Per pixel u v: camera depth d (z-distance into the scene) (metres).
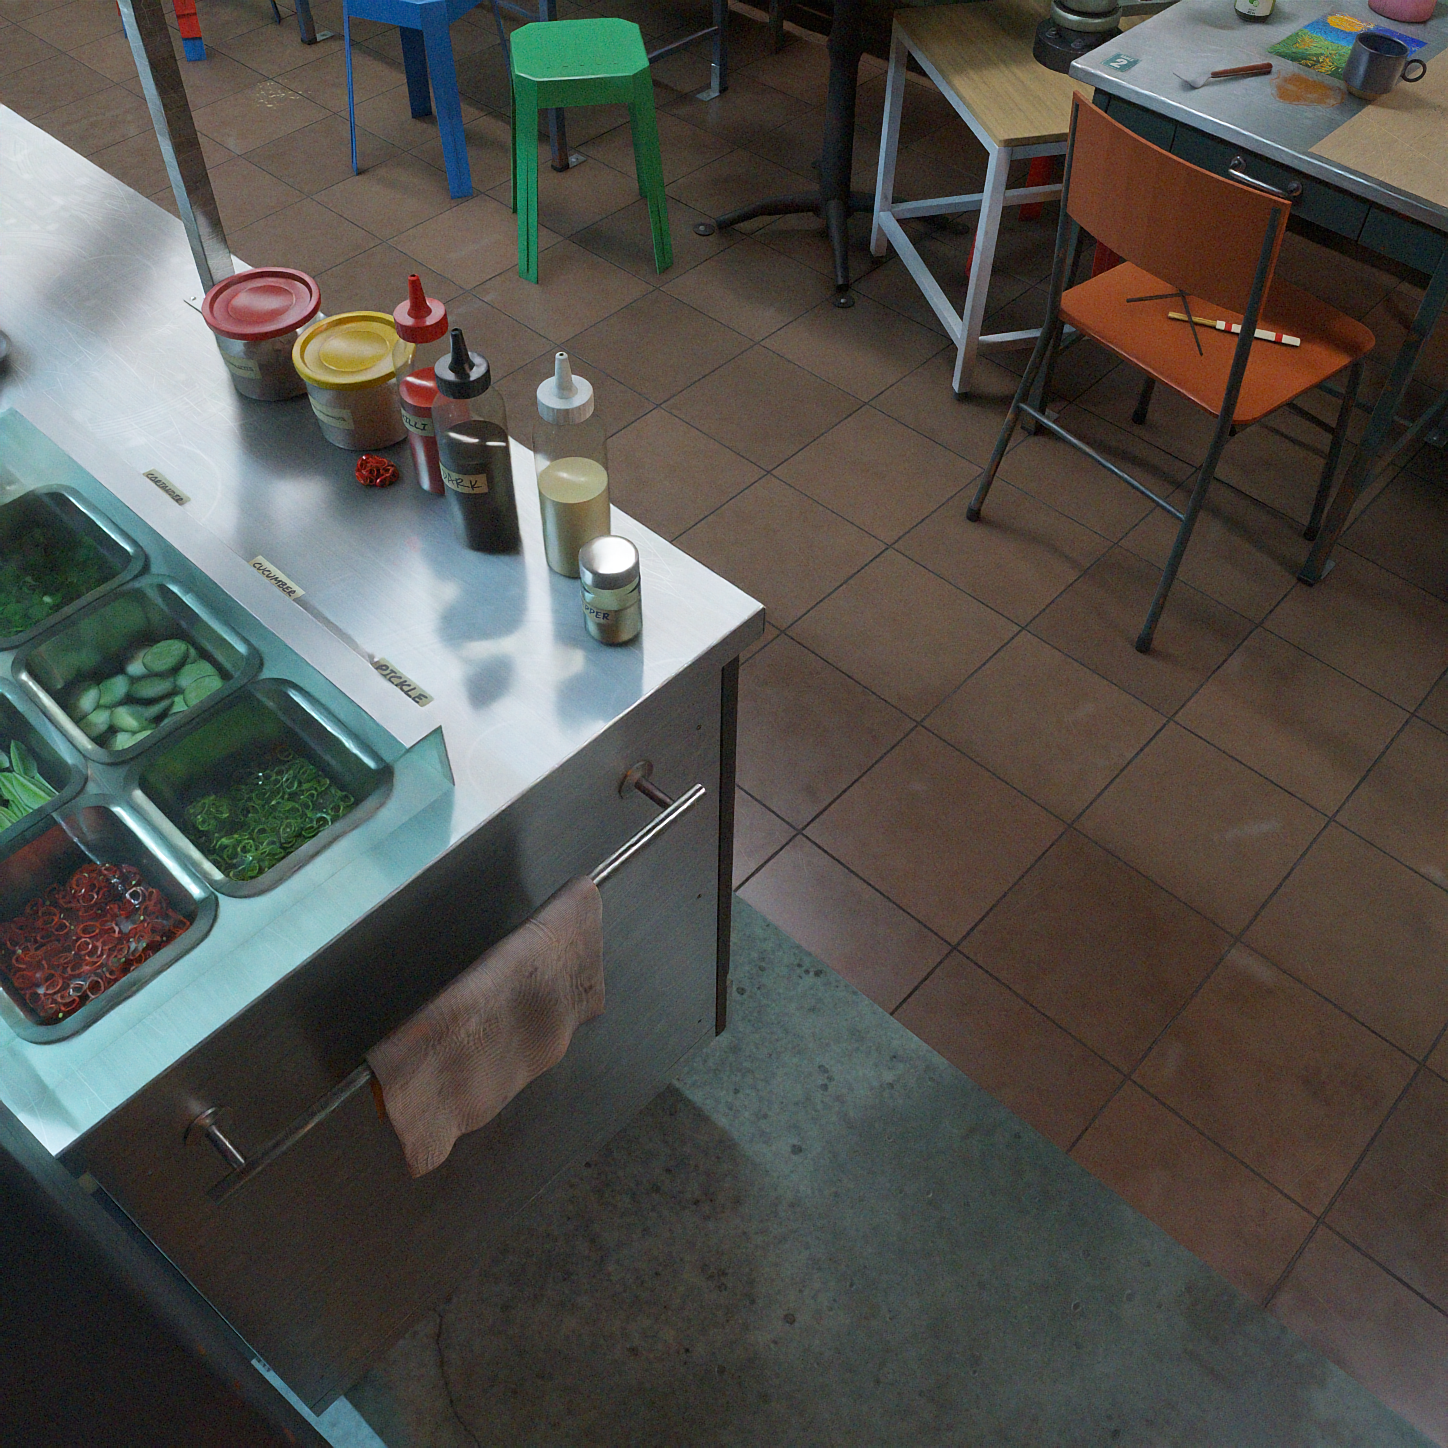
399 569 1.219
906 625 2.424
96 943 1.026
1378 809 2.181
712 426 2.765
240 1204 1.093
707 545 2.546
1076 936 2.029
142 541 1.240
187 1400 0.666
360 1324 1.409
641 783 1.191
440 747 1.037
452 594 1.200
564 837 1.164
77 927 1.035
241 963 0.969
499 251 3.163
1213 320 2.254
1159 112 2.135
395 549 1.235
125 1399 0.619
